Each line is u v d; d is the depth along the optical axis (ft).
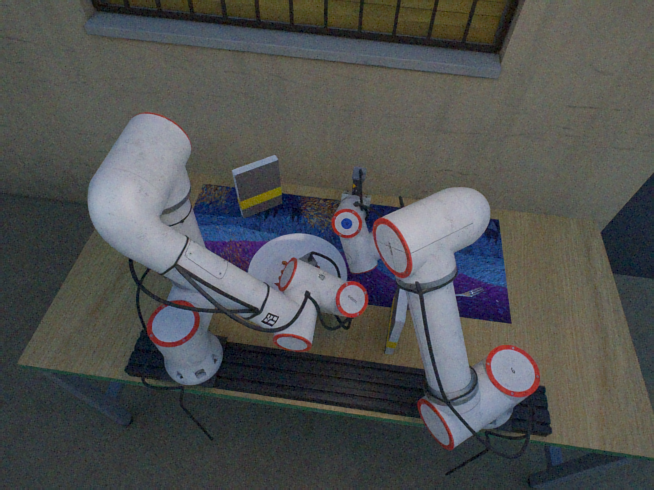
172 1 5.110
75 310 4.154
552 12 4.257
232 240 4.695
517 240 4.825
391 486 5.469
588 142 5.407
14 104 6.251
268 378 3.697
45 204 7.973
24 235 7.550
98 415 5.853
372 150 6.005
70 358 3.878
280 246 4.488
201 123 6.045
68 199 7.973
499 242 4.796
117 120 6.221
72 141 6.706
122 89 5.760
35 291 6.918
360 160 6.186
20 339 6.443
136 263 4.487
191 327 3.180
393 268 2.590
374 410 3.658
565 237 4.872
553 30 4.392
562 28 4.364
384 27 5.006
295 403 3.712
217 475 5.479
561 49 4.534
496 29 4.852
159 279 4.384
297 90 5.391
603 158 5.570
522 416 3.580
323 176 6.553
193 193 5.078
